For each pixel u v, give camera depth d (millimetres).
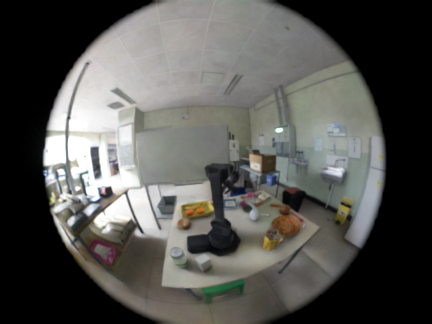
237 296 346
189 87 2245
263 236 468
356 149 510
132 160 2786
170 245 431
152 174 1182
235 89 2470
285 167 2513
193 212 733
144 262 642
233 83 2188
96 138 3394
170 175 1232
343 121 722
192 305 242
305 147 1787
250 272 257
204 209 827
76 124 1288
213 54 1129
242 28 519
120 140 2599
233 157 3830
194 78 1860
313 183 1585
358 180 487
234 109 3978
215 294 392
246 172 3985
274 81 1797
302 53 607
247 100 3246
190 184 3445
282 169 2638
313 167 1596
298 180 2045
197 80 1960
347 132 688
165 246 1000
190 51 1000
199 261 275
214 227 461
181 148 1215
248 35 638
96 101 1185
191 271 280
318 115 1269
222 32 631
